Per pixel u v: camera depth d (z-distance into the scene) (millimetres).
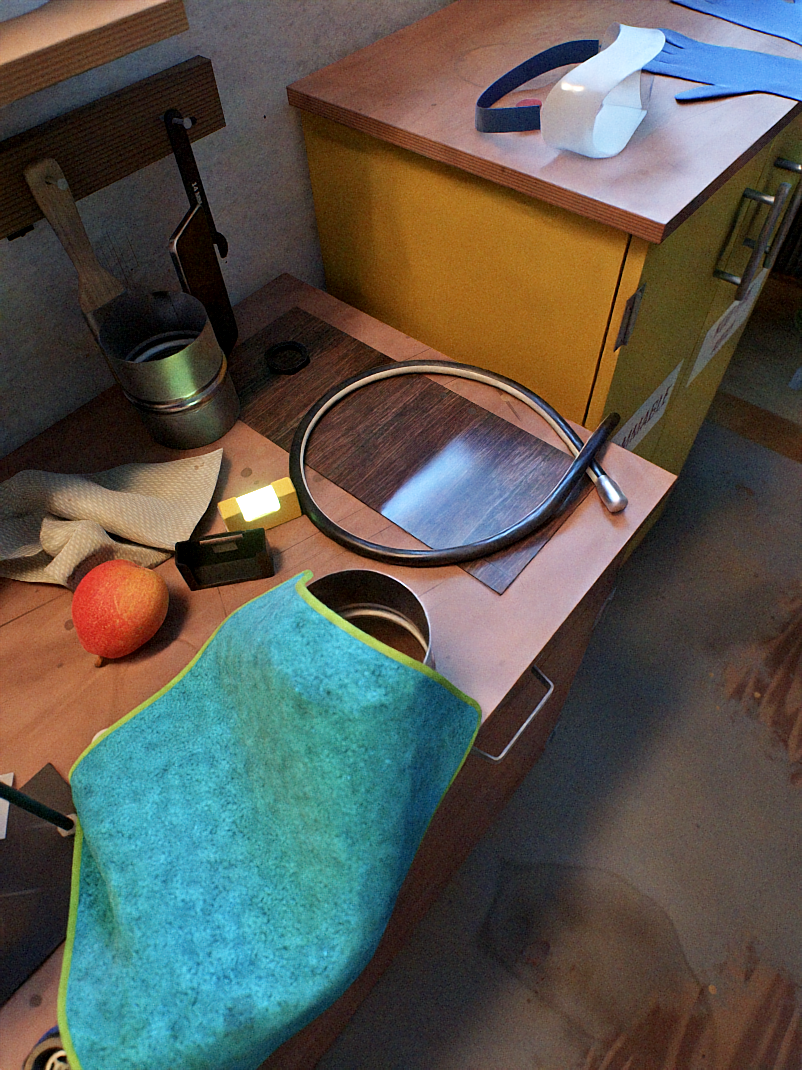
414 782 456
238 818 463
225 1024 388
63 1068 386
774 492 1769
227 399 694
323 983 410
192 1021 382
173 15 429
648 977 1173
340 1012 937
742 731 1413
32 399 710
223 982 398
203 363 639
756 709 1439
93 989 400
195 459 680
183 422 671
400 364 743
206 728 504
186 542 584
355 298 928
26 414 713
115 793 467
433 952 1205
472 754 664
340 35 771
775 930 1207
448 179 694
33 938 449
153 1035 377
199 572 613
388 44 794
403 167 723
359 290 911
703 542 1687
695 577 1630
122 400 750
